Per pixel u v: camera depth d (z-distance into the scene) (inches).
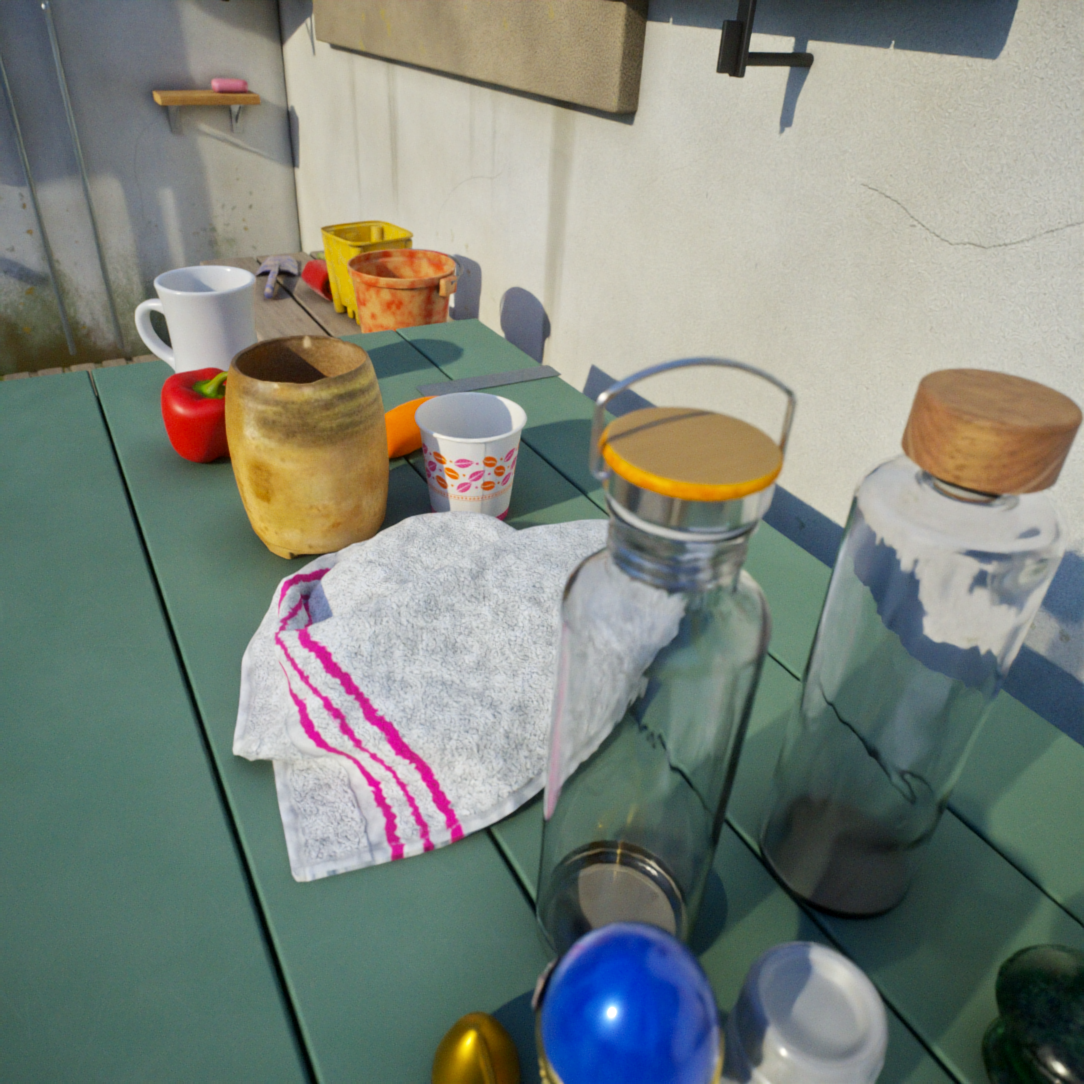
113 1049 13.33
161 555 24.54
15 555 24.21
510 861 16.62
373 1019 13.89
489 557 20.39
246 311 31.24
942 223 28.90
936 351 30.20
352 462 22.98
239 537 25.51
